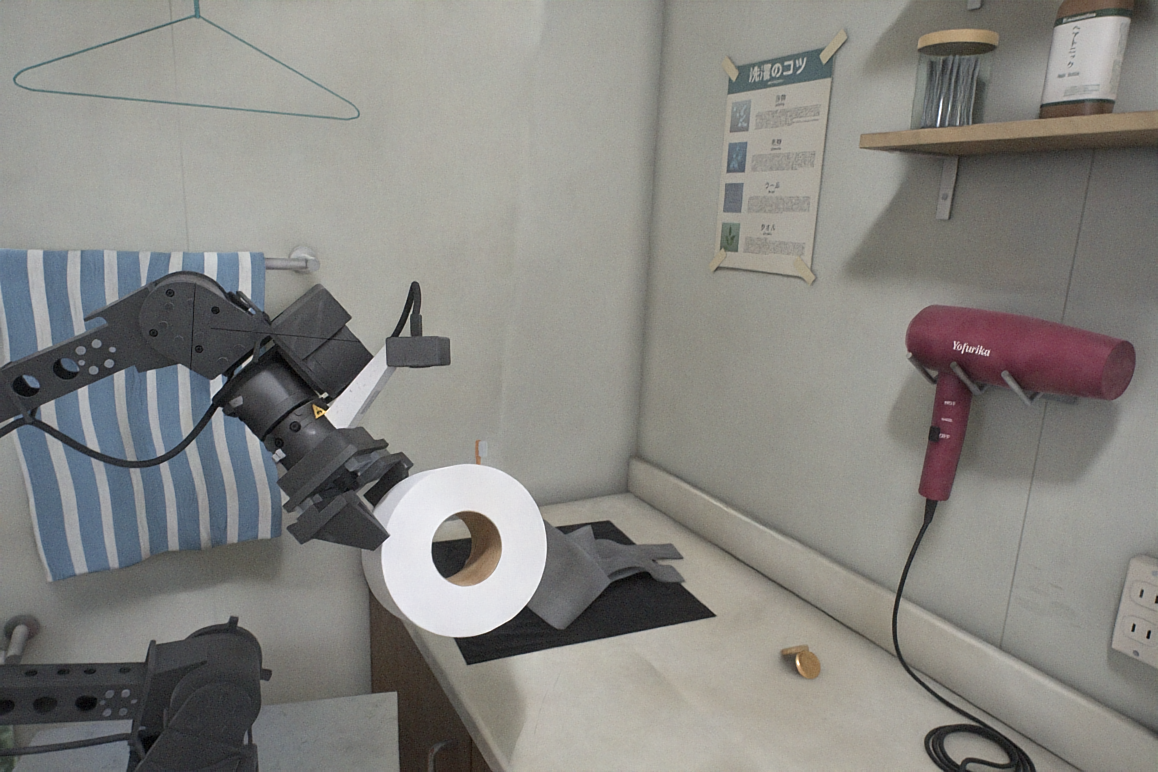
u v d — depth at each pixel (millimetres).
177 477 1013
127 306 550
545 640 963
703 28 1219
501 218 1251
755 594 1108
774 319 1128
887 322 955
